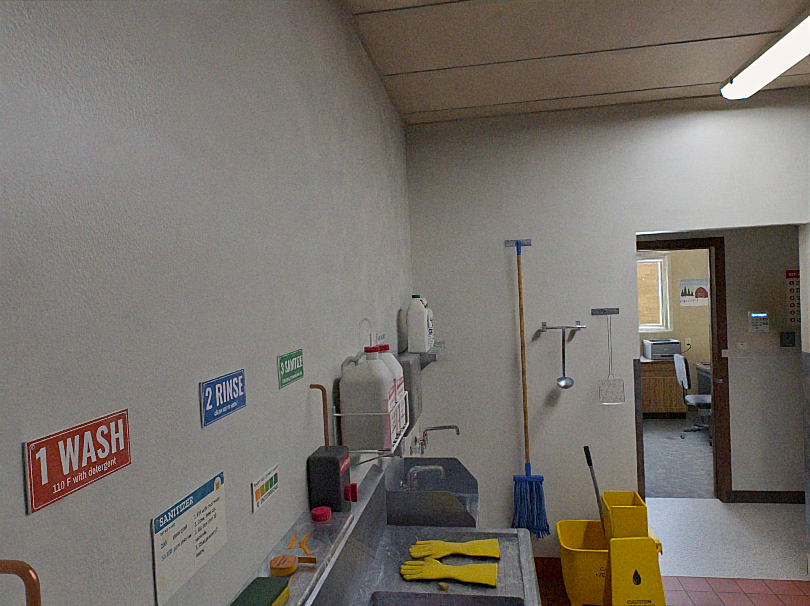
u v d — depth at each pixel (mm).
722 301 4345
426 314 2819
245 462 1055
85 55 673
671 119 3201
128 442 714
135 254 752
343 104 1927
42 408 586
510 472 3421
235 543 1001
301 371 1373
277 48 1316
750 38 2400
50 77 616
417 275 3468
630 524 2957
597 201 3282
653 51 2503
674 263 7346
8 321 549
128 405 724
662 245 4401
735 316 4340
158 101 821
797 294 4261
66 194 632
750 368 4336
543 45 2383
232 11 1083
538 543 3409
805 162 3099
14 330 556
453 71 2609
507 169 3358
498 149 3362
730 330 4349
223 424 976
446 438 3476
